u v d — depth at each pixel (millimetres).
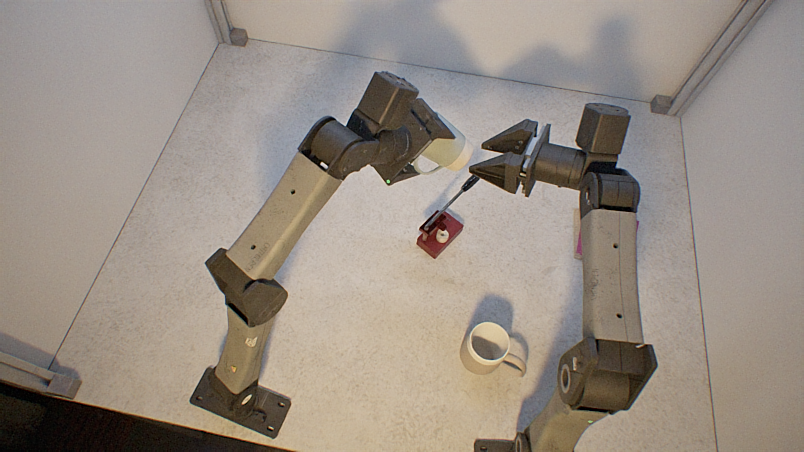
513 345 1057
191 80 1362
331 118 656
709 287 1090
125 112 1108
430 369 1030
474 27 1300
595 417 685
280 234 645
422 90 1403
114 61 1042
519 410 994
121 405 984
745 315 956
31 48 834
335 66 1442
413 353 1045
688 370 1039
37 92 863
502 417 987
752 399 896
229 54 1457
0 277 857
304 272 1129
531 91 1410
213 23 1414
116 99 1070
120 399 990
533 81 1416
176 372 1017
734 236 1035
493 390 1012
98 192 1068
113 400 989
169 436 1790
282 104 1369
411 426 976
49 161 918
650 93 1370
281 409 977
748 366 922
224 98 1375
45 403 1836
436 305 1097
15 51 805
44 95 879
